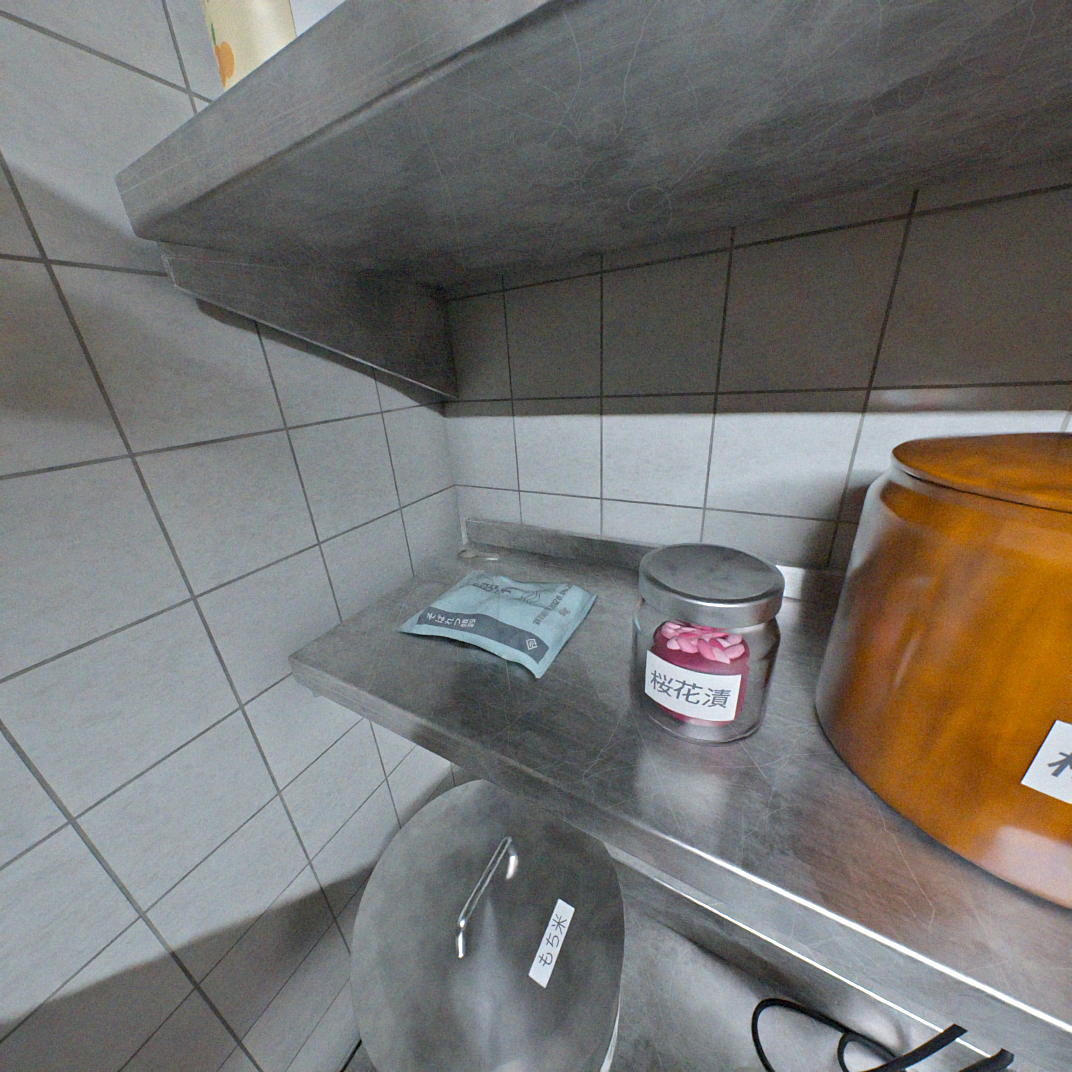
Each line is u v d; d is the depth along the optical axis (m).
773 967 0.500
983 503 0.145
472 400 0.462
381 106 0.132
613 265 0.344
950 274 0.254
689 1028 0.488
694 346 0.336
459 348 0.446
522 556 0.477
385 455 0.420
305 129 0.148
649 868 0.564
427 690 0.288
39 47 0.202
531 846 0.436
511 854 0.426
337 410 0.367
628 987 0.524
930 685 0.165
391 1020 0.327
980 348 0.259
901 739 0.180
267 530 0.328
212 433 0.286
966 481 0.149
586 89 0.131
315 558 0.367
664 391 0.359
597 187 0.207
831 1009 0.477
